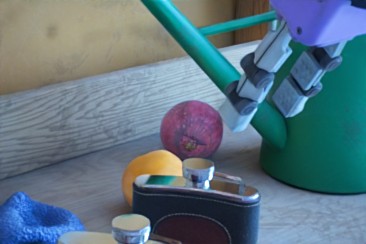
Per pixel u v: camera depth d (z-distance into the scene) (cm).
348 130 83.0
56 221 73.3
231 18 122.3
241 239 58.3
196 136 88.8
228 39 123.1
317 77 49.4
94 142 93.8
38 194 82.9
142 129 98.9
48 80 100.9
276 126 84.8
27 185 85.0
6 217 68.9
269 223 78.5
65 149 91.0
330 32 41.7
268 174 90.1
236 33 123.1
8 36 95.1
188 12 115.4
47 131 88.5
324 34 41.5
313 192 85.9
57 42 100.4
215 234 59.1
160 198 58.8
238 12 121.9
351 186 84.9
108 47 106.5
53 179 86.7
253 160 93.9
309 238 75.8
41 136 88.1
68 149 91.3
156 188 58.7
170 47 114.7
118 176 88.0
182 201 58.8
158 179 59.8
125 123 96.6
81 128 91.9
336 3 39.7
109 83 93.1
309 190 86.0
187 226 59.5
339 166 84.2
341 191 84.9
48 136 88.8
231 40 123.7
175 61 100.4
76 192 83.7
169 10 74.7
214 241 59.3
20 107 85.1
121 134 96.6
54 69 101.1
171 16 74.9
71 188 84.6
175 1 113.0
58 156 90.6
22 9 95.5
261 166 92.2
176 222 59.5
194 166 58.4
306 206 82.5
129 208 80.6
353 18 41.7
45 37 98.9
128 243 48.9
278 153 87.3
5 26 94.4
